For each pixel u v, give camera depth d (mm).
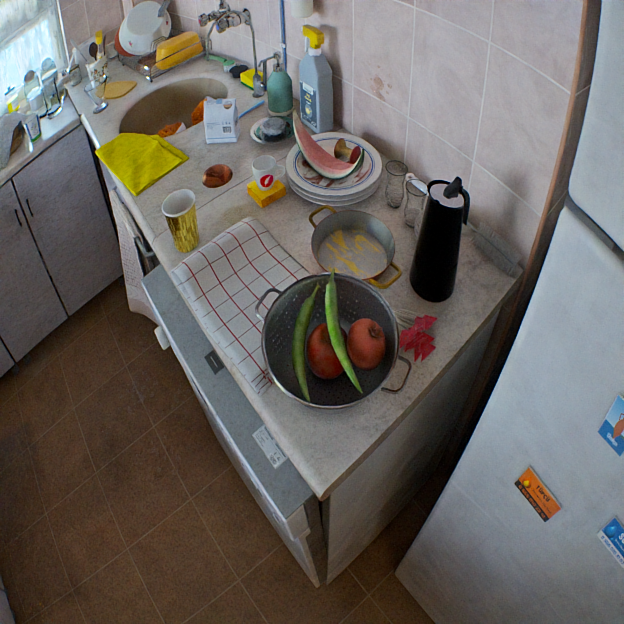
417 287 807
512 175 771
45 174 1468
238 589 1339
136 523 1467
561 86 566
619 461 369
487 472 634
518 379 497
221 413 765
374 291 710
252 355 751
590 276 341
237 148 1135
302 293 734
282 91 1161
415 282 808
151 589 1323
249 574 1371
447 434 1273
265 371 733
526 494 553
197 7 1517
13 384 1822
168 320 888
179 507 1511
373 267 858
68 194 1608
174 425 1705
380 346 650
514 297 910
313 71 1032
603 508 412
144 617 1258
